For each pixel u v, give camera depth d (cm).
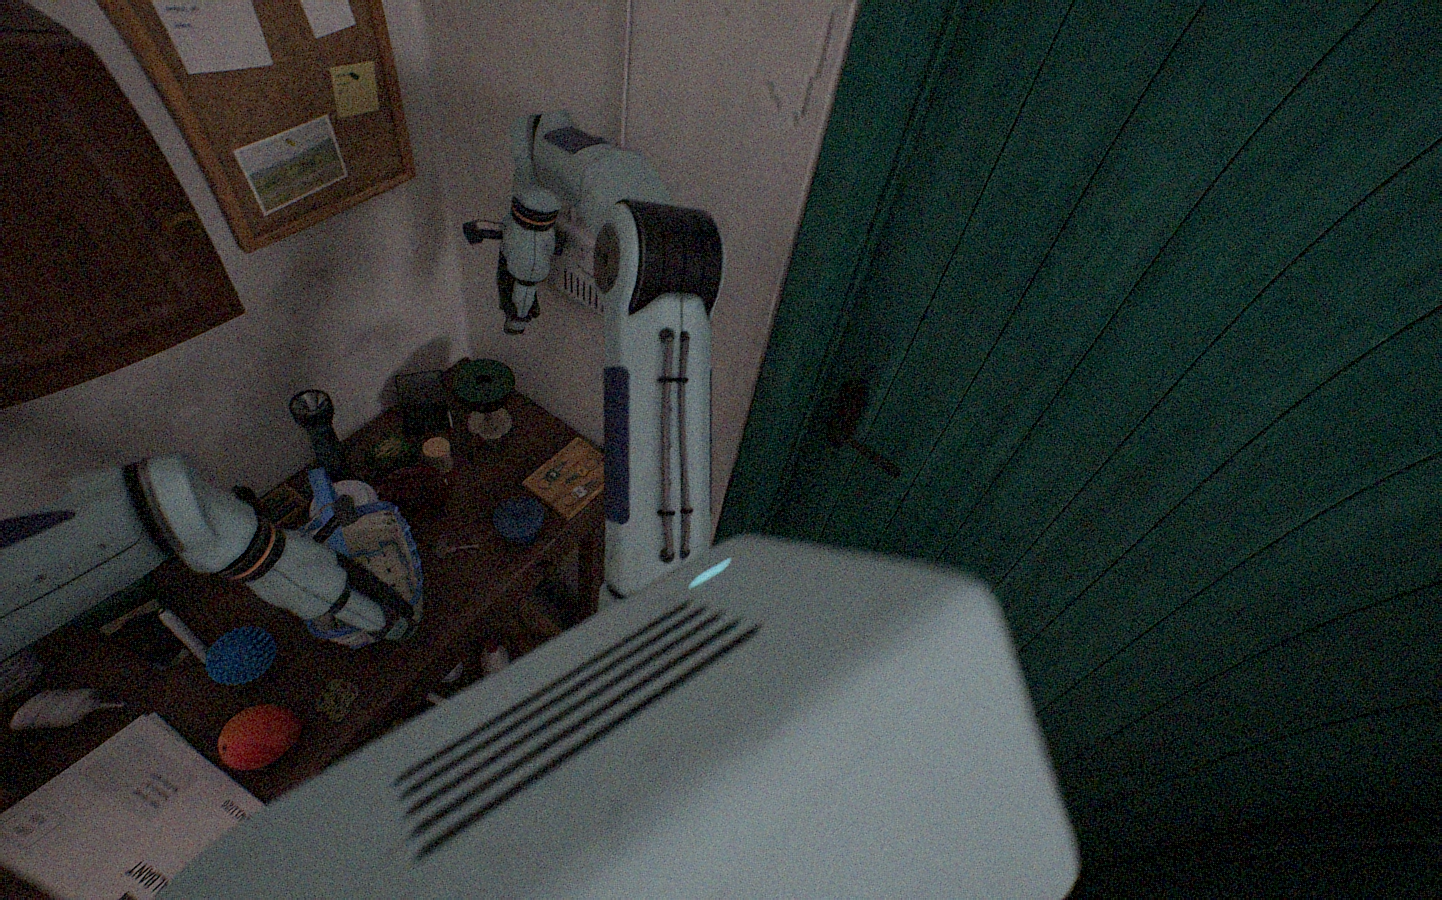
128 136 76.0
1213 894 126.1
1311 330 77.4
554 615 200.5
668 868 10.7
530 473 132.3
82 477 61.9
